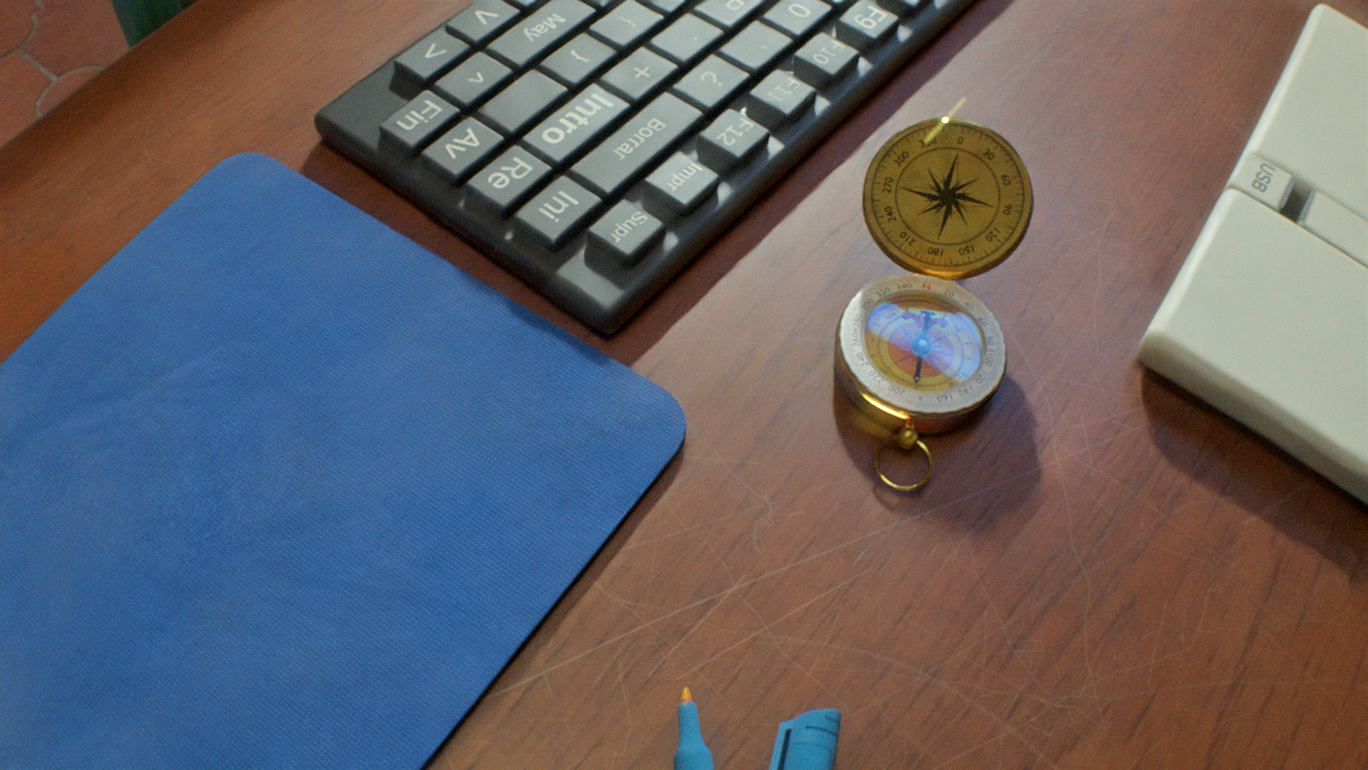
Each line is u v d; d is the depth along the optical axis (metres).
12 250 0.362
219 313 0.342
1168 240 0.368
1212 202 0.378
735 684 0.287
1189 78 0.413
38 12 1.602
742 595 0.300
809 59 0.385
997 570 0.304
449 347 0.336
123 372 0.330
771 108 0.372
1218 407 0.326
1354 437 0.306
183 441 0.317
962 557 0.306
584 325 0.345
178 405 0.324
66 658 0.281
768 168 0.365
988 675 0.288
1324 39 0.405
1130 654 0.290
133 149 0.386
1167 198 0.378
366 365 0.332
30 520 0.302
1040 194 0.377
